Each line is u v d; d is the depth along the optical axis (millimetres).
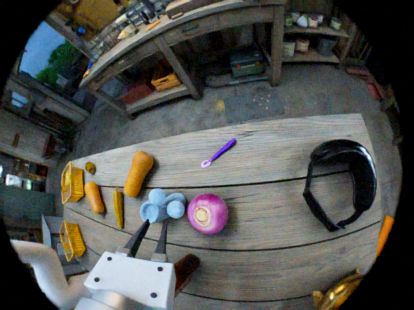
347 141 156
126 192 337
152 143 404
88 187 405
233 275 231
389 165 495
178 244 297
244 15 558
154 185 362
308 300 139
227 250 257
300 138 259
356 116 204
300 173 243
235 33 1134
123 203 388
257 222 251
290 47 936
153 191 261
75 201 499
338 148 165
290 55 1031
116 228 377
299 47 951
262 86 1223
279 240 223
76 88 3849
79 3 474
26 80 989
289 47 940
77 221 481
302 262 186
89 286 68
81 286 162
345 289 76
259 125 303
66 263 577
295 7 648
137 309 59
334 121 231
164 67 1458
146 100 1466
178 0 613
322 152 182
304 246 198
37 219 1844
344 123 218
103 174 463
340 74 895
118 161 444
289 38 906
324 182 216
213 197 245
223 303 211
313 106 982
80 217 475
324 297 105
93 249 398
